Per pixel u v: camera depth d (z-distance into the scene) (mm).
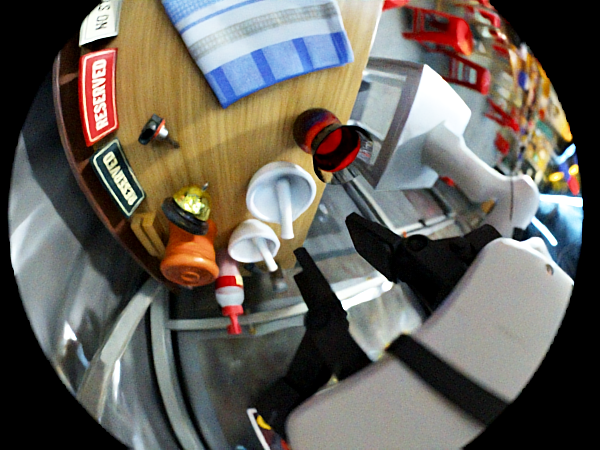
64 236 398
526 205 105
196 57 94
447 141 305
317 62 129
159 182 193
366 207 1028
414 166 437
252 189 200
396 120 333
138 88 92
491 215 216
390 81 585
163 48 73
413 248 58
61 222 370
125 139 125
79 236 611
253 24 84
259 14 77
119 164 131
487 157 2340
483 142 1765
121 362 624
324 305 60
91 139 71
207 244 250
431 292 53
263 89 156
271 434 142
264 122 189
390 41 593
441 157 332
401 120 318
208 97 142
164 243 254
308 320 56
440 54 600
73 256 485
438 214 1239
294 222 364
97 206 121
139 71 77
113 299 1110
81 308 470
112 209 159
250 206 219
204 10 53
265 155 226
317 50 118
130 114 108
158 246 247
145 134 115
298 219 360
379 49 654
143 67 77
